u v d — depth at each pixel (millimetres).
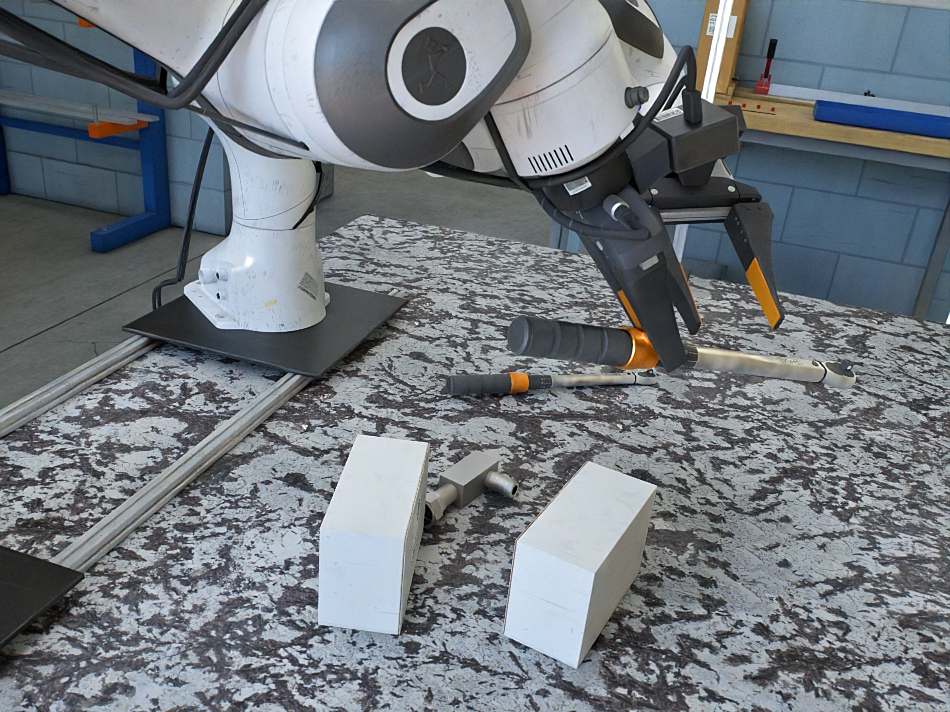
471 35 384
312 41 369
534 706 685
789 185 3007
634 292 523
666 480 997
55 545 804
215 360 1165
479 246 1696
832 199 2980
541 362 1250
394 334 1291
